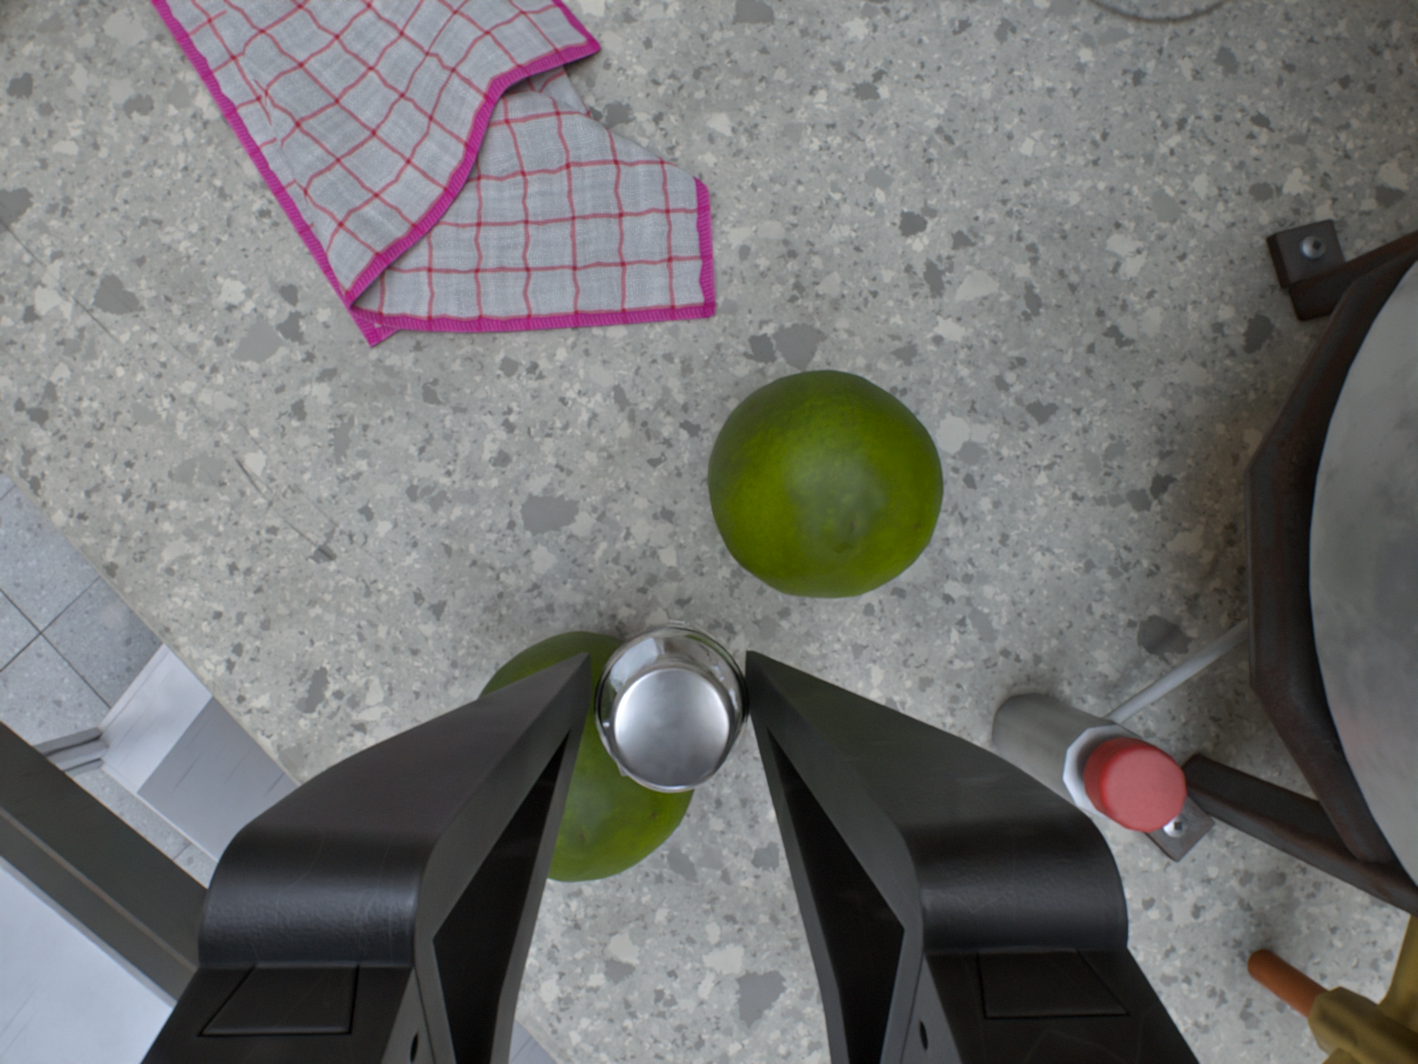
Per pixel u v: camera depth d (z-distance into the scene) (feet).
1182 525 0.860
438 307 0.869
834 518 0.628
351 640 0.859
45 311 0.881
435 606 0.860
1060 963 0.213
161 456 0.871
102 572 0.868
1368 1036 0.678
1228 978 0.833
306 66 0.870
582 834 0.618
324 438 0.871
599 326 0.876
